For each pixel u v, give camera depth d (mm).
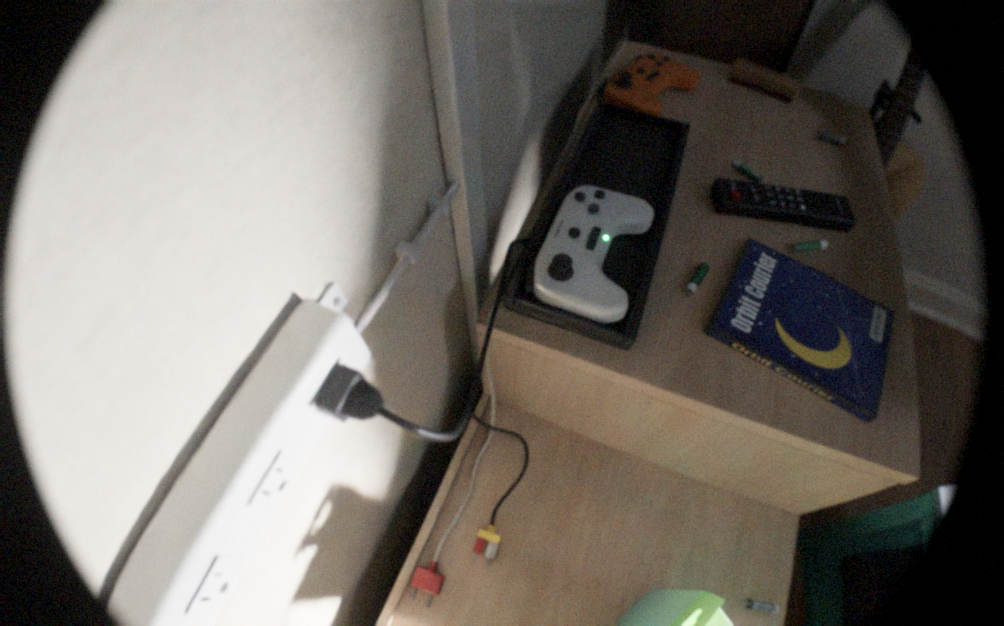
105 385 144
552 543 490
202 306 179
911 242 1107
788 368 372
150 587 159
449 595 462
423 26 264
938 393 1083
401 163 297
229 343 201
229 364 205
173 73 133
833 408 363
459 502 517
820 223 470
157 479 178
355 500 409
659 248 433
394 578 652
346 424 344
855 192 514
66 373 127
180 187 152
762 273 428
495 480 530
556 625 443
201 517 176
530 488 524
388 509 515
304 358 218
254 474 195
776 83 609
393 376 403
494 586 467
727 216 491
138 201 137
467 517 507
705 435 418
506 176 536
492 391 515
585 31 685
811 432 353
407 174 310
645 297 402
